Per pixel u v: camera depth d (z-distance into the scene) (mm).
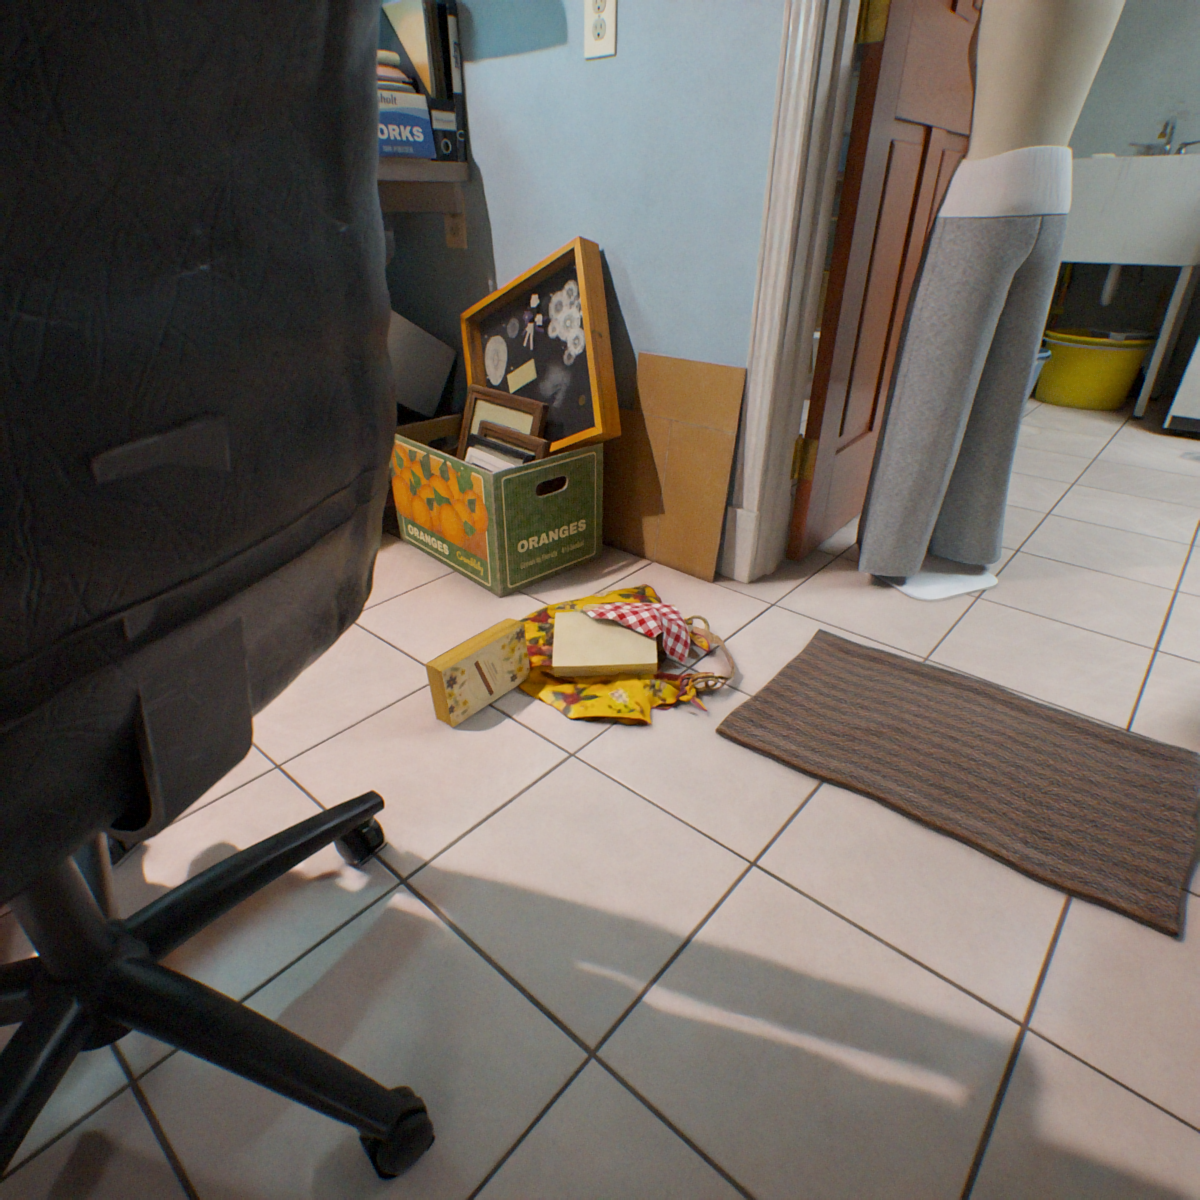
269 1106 655
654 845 925
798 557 1627
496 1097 662
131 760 376
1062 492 2052
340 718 1155
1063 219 1252
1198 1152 622
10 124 237
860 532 1621
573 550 1606
